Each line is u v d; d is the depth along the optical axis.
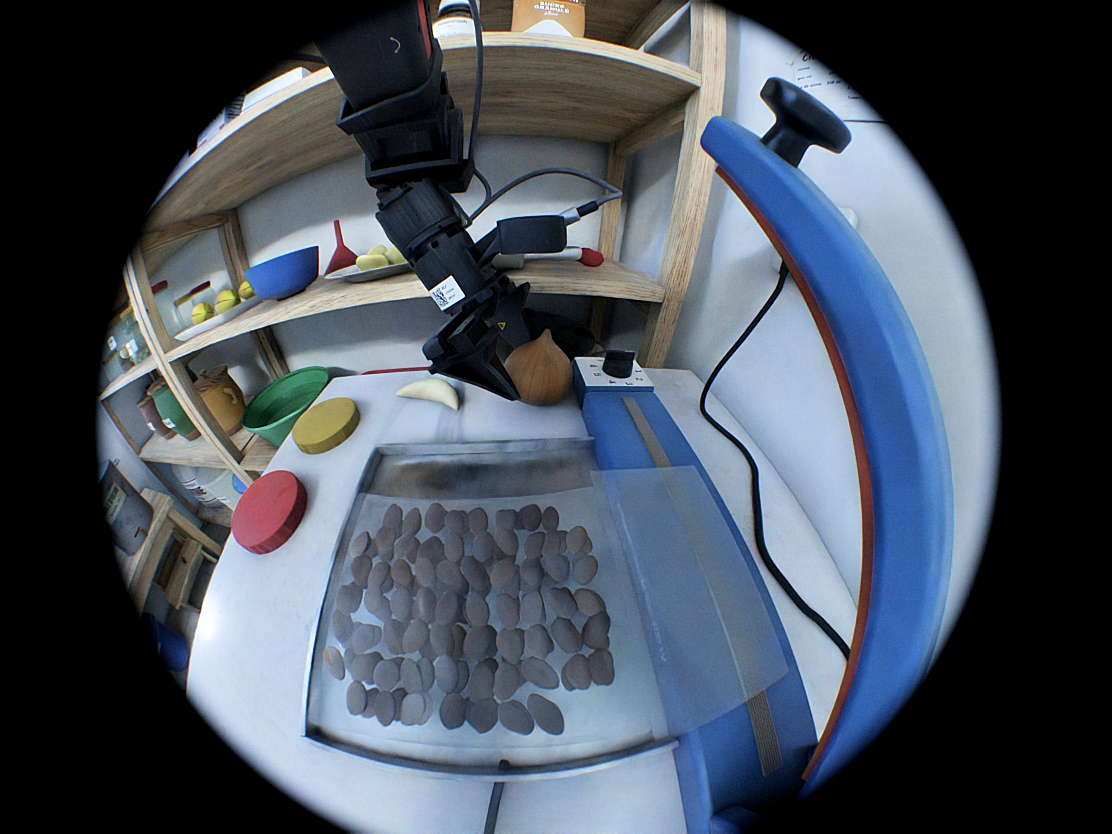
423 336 0.689
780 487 0.204
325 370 0.621
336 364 0.691
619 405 0.236
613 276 0.347
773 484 0.207
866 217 0.080
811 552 0.149
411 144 0.110
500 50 0.107
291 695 0.061
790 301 0.187
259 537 0.118
